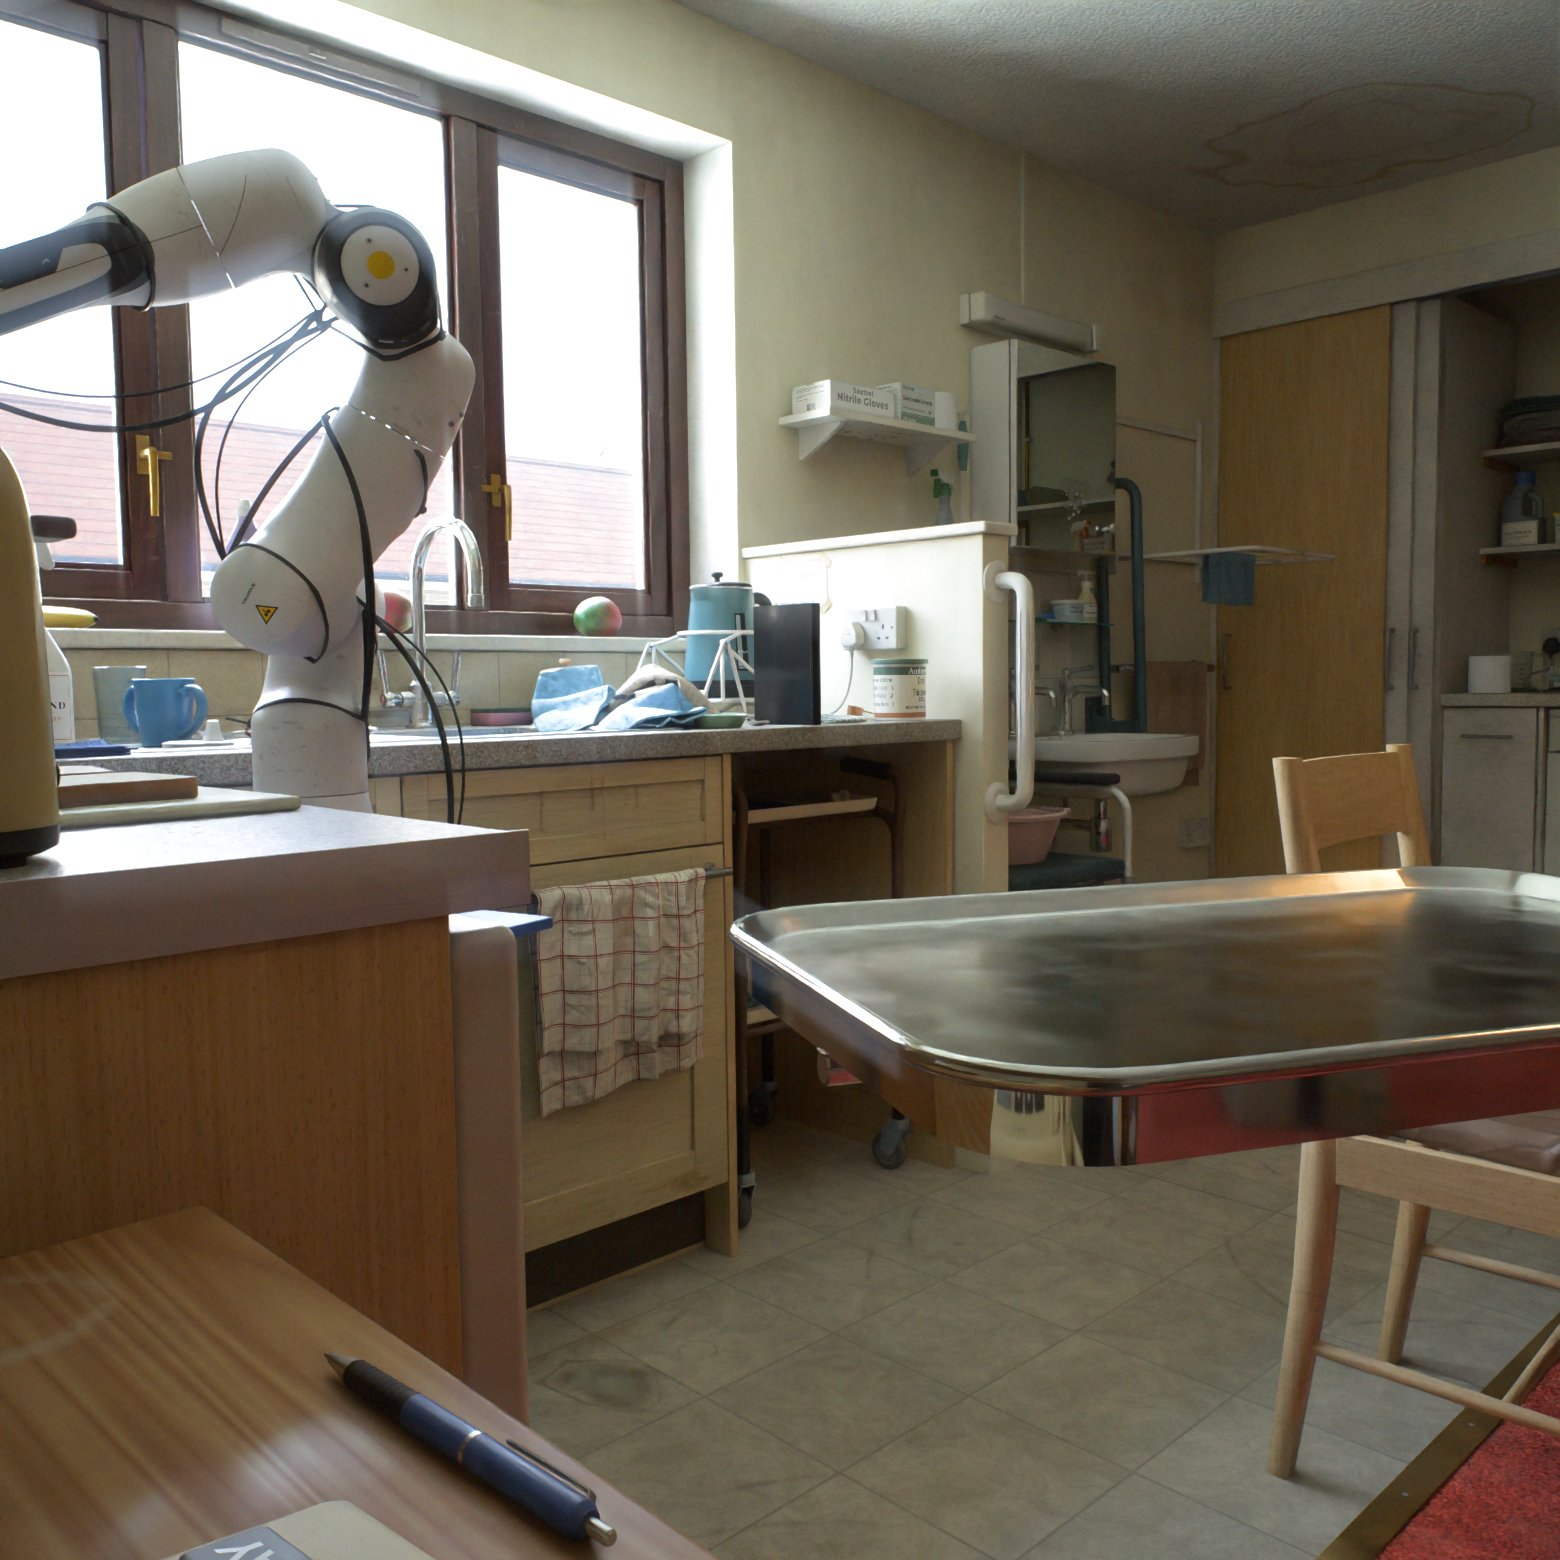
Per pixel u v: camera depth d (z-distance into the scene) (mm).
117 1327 469
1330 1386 1840
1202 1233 2350
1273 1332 1993
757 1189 2578
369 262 1210
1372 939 607
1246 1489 1610
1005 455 3479
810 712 2358
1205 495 4406
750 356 3016
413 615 2372
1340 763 1749
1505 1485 1614
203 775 1623
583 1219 2060
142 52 2268
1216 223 4256
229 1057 629
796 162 3087
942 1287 2154
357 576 1321
